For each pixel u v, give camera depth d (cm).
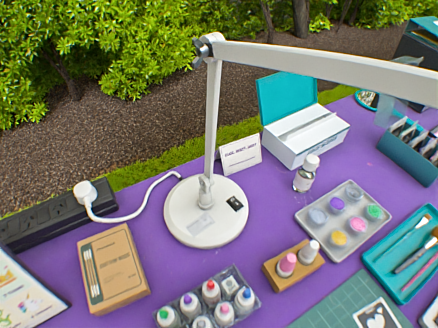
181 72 235.4
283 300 38.3
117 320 36.5
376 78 12.1
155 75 203.5
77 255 43.5
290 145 53.8
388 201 50.1
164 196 52.1
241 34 288.5
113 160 159.8
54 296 34.6
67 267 42.0
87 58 216.4
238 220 45.7
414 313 35.3
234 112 192.0
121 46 193.4
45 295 33.5
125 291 36.7
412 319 34.7
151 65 179.1
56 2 136.6
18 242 41.2
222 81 223.3
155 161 159.3
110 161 159.8
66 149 167.6
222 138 170.4
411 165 53.4
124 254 40.6
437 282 38.2
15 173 153.6
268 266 39.4
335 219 47.6
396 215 47.8
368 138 63.2
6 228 42.0
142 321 36.5
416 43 62.7
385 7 303.0
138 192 52.9
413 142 52.0
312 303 37.8
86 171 153.9
